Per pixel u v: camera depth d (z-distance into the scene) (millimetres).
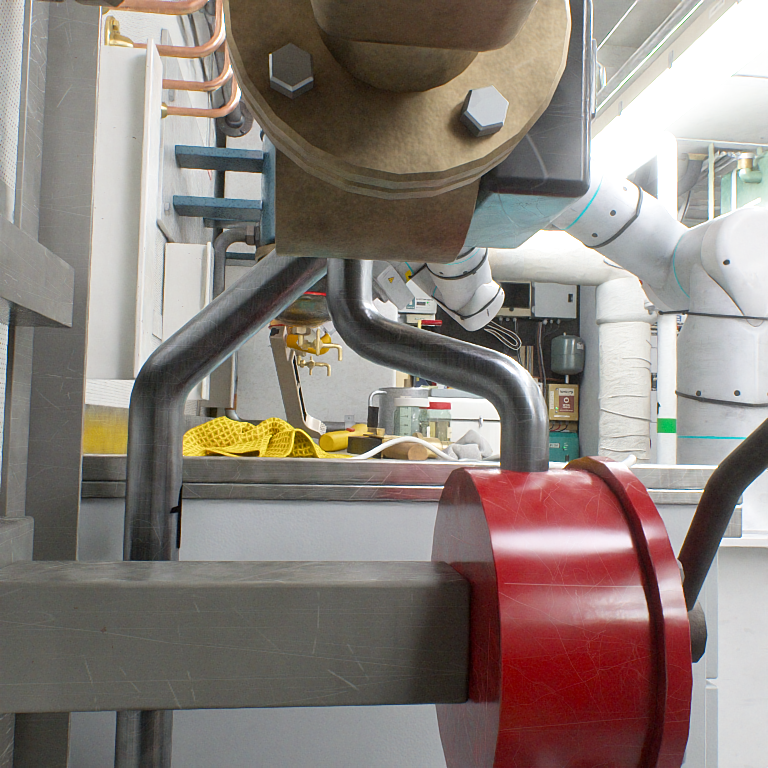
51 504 525
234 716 581
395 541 603
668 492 629
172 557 468
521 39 245
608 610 334
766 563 990
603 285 3432
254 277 477
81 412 531
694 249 1029
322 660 366
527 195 303
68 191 537
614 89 1814
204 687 359
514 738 325
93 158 541
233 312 471
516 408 404
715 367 1000
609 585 339
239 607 363
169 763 467
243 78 235
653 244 1065
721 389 995
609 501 372
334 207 303
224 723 580
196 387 1170
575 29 302
